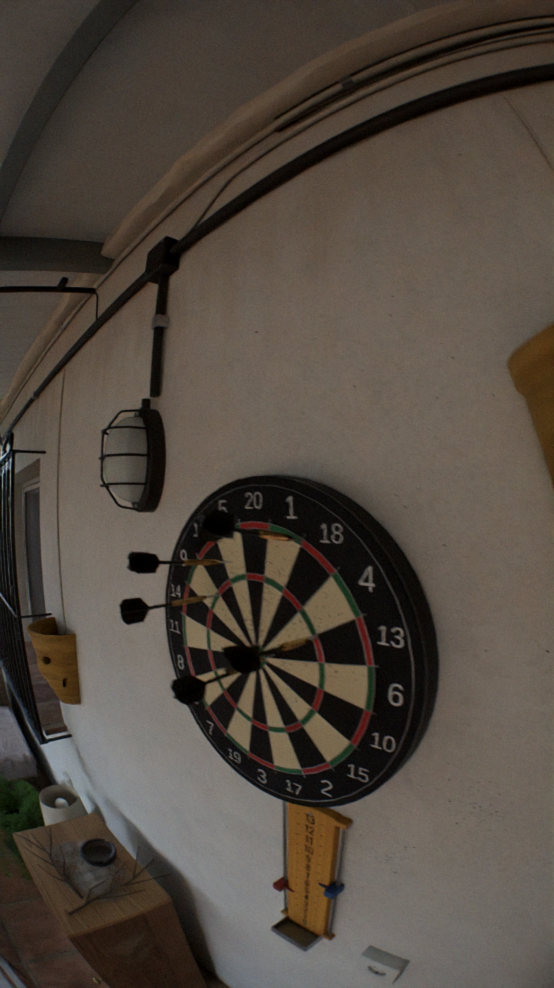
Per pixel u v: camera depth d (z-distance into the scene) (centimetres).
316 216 46.6
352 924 40.1
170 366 71.5
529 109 22.2
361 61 33.8
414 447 38.9
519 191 27.0
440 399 36.7
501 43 18.5
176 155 62.5
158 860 90.1
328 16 25.2
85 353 108.7
